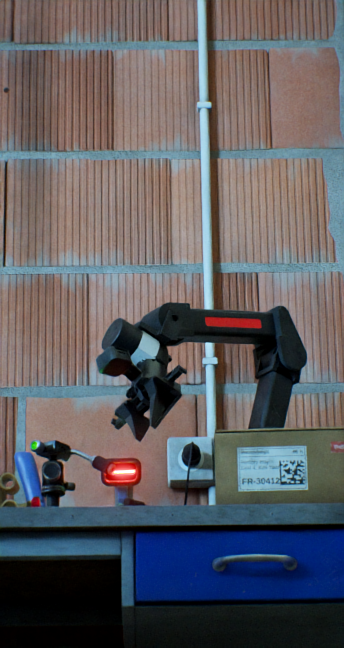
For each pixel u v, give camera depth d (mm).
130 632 2951
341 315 3573
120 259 3610
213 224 3639
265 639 3025
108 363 2997
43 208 3648
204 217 3620
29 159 3685
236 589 2760
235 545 2784
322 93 3744
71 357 3537
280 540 2787
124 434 3484
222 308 3576
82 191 3662
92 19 3799
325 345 3551
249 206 3654
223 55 3772
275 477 2852
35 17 3800
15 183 3666
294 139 3707
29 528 2788
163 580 2764
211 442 3422
